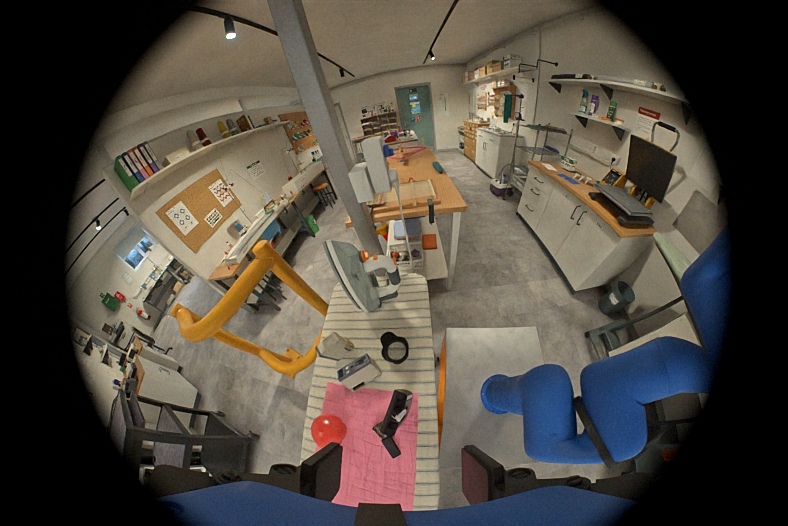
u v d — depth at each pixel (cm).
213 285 123.8
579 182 98.6
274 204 169.4
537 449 13.6
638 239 56.3
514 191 242.8
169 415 37.7
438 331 126.7
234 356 135.9
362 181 35.6
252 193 177.0
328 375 40.1
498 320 121.3
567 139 118.3
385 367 39.8
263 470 63.3
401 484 21.0
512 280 141.1
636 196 61.6
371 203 91.9
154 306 197.1
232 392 108.4
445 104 352.1
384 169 34.2
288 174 247.3
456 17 77.7
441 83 309.1
